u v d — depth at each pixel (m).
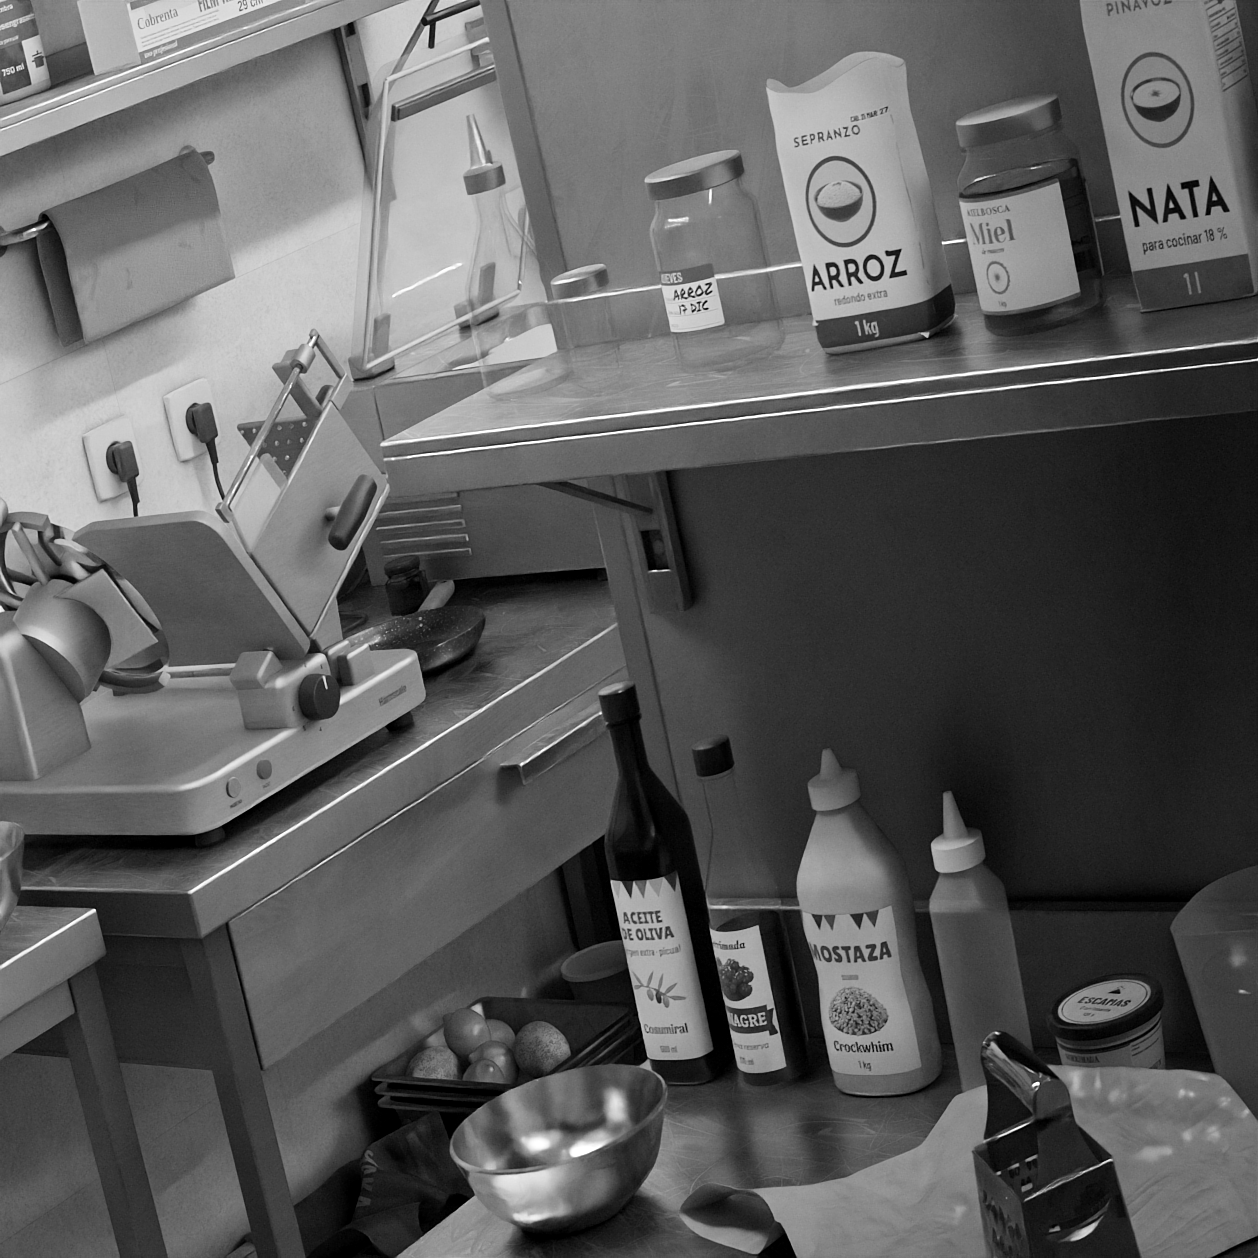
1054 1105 1.845
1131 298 2.125
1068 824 2.399
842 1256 2.211
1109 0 2.022
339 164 4.762
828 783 2.429
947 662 2.443
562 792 3.993
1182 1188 2.099
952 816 2.354
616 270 2.578
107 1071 3.625
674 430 2.268
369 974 3.754
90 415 4.419
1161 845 2.341
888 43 2.325
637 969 2.603
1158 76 2.013
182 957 3.631
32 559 3.902
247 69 4.645
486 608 4.344
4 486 4.313
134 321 4.365
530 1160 2.509
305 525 3.761
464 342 4.596
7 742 3.904
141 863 3.717
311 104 4.729
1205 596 2.254
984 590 2.399
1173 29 1.997
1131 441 2.266
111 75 4.118
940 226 2.337
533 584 4.388
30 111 4.003
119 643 3.927
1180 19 1.992
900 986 2.428
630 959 2.607
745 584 2.570
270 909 3.652
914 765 2.494
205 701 3.993
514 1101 2.518
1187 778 2.308
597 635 4.033
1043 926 2.410
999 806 2.443
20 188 4.352
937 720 2.465
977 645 2.418
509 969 4.939
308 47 4.730
